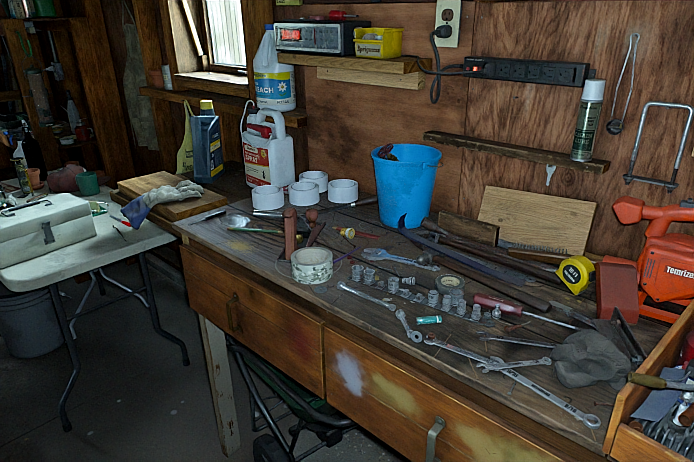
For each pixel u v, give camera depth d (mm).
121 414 2014
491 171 1324
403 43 1384
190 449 1850
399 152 1452
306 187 1622
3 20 2359
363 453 1825
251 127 1726
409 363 952
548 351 889
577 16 1064
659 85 1002
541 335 932
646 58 1003
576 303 1031
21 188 2249
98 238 1825
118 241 1799
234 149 2247
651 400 712
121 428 1947
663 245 944
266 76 1760
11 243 1616
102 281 3006
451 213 1321
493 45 1210
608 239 1170
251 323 1301
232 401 1748
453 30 1245
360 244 1299
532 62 1129
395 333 943
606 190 1138
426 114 1407
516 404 778
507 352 887
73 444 1878
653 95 1015
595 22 1044
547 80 1119
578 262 1030
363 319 987
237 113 1966
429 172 1316
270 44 1764
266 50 1734
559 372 812
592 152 1107
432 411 921
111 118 2978
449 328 955
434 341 912
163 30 2240
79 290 2912
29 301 2239
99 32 2798
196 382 2182
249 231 1383
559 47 1109
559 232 1193
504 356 877
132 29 2558
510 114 1237
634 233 1126
